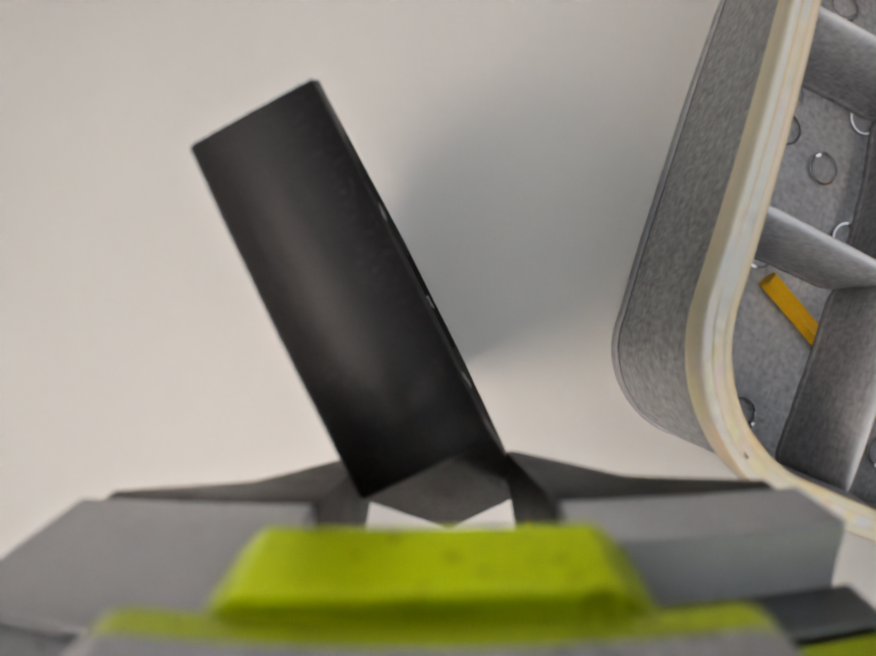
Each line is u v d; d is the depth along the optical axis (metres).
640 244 0.285
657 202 0.280
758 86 0.186
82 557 0.057
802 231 0.207
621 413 0.292
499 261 0.292
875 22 0.275
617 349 0.283
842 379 0.228
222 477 0.301
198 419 0.300
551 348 0.293
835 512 0.179
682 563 0.060
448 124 0.290
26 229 0.300
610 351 0.292
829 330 0.251
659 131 0.287
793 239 0.216
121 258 0.298
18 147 0.299
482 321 0.293
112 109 0.296
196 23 0.293
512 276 0.292
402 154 0.292
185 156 0.295
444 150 0.291
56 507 0.305
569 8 0.286
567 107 0.288
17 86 0.297
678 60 0.285
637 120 0.287
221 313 0.298
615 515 0.066
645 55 0.286
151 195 0.297
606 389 0.292
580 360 0.292
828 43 0.216
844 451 0.213
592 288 0.291
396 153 0.292
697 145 0.248
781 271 0.283
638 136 0.287
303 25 0.291
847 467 0.208
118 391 0.301
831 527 0.060
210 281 0.297
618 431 0.293
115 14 0.294
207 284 0.297
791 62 0.174
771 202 0.282
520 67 0.288
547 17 0.287
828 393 0.235
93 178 0.298
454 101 0.290
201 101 0.294
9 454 0.305
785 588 0.061
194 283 0.298
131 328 0.300
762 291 0.283
